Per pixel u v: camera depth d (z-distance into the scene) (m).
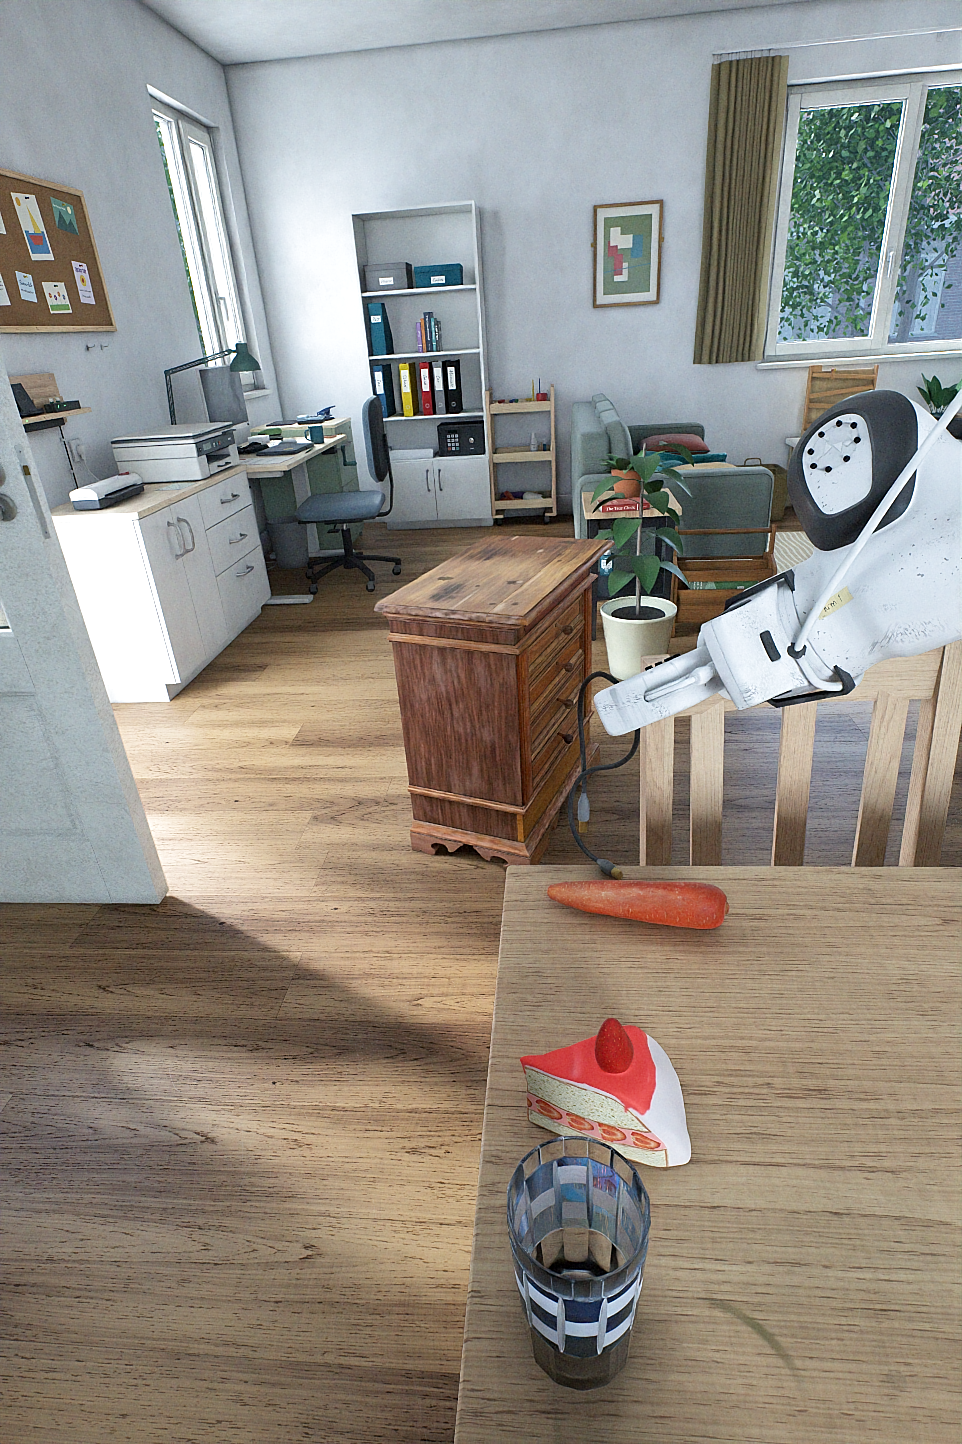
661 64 4.385
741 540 3.546
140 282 3.612
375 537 5.295
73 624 1.578
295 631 3.666
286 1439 0.963
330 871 1.989
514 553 2.027
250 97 4.620
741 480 3.429
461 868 1.966
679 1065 0.551
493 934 1.744
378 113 4.602
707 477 3.445
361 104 4.589
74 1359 1.054
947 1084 0.524
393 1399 0.992
